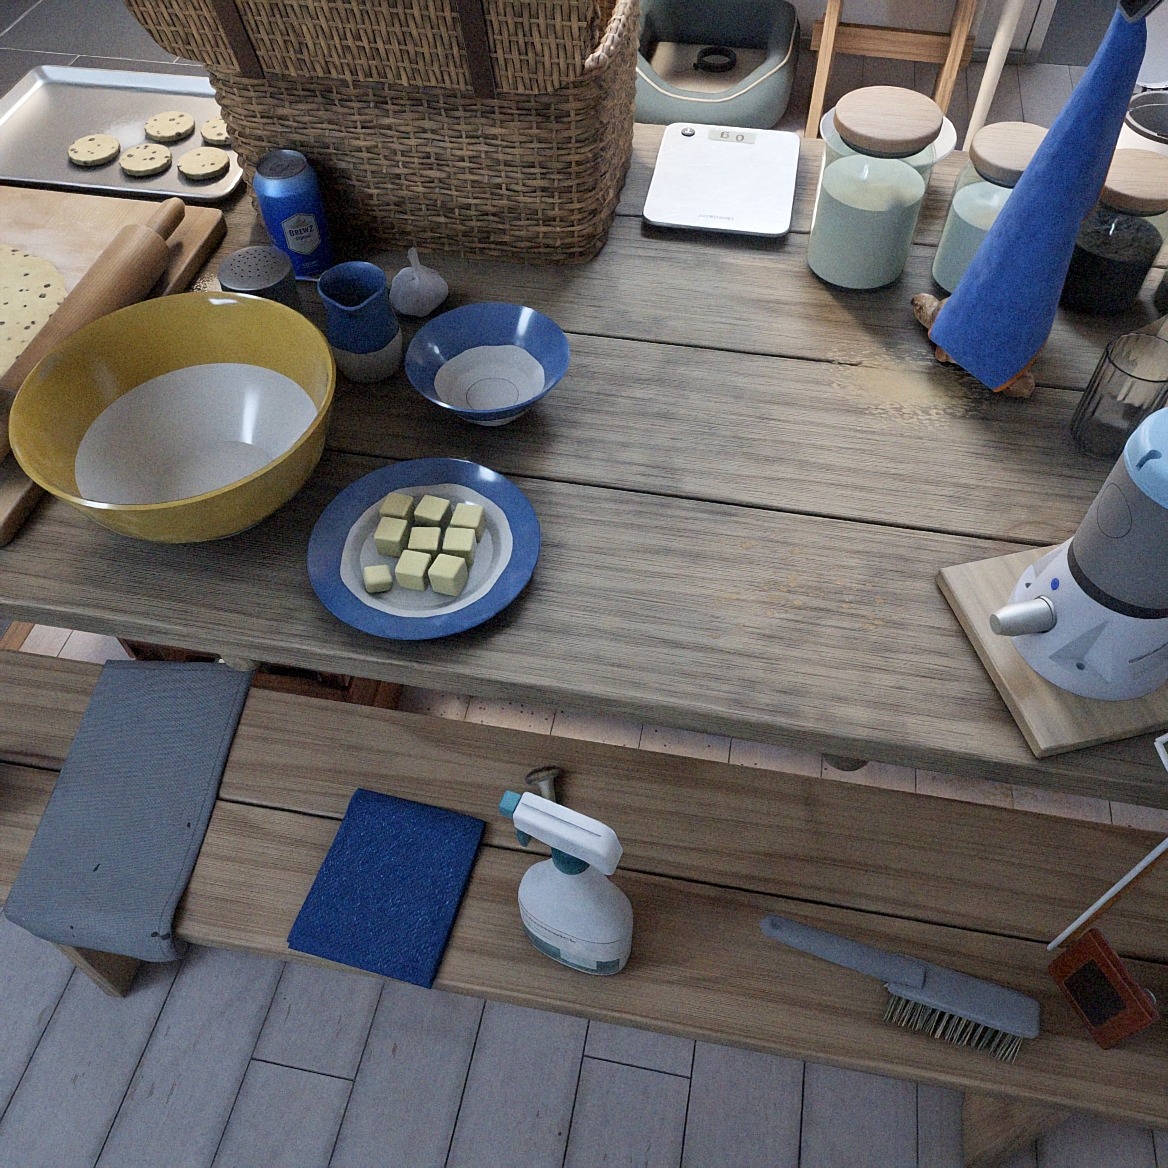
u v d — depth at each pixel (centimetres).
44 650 173.4
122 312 89.8
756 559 87.7
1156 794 75.1
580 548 88.8
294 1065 133.0
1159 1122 87.9
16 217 117.0
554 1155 126.2
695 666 81.2
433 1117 129.0
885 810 105.4
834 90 283.8
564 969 96.1
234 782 108.5
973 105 277.6
